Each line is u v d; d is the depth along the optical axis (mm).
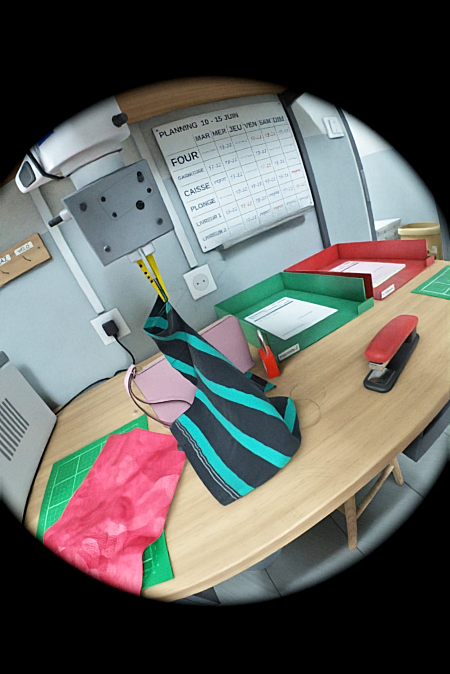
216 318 765
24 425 450
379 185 1924
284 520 208
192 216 637
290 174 690
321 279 583
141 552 207
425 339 326
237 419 286
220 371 299
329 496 210
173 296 698
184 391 389
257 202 685
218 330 398
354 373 336
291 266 758
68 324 622
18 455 389
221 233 678
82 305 621
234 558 193
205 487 274
